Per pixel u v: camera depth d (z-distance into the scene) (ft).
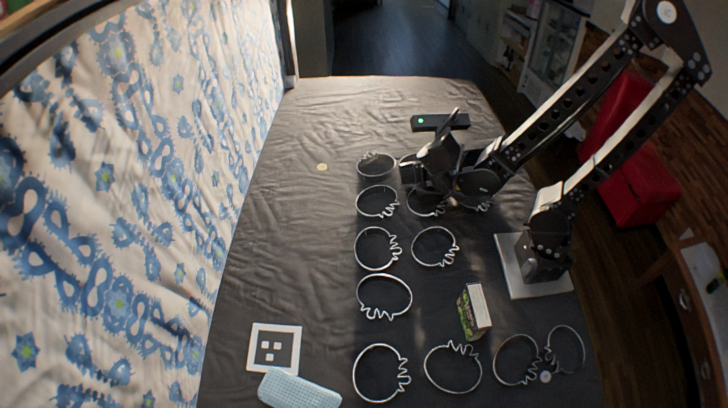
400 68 9.632
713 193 2.978
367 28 12.941
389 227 2.211
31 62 0.400
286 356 1.583
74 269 0.706
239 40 2.130
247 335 1.662
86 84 0.737
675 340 3.090
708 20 2.195
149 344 1.066
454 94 3.548
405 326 1.708
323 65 8.150
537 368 1.442
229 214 2.126
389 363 1.556
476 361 1.468
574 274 4.402
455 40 11.977
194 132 1.602
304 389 1.396
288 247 2.105
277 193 2.458
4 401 0.249
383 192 2.440
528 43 7.881
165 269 1.292
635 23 0.685
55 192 0.640
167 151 1.336
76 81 0.684
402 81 3.766
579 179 1.329
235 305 1.796
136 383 0.903
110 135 0.911
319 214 2.304
